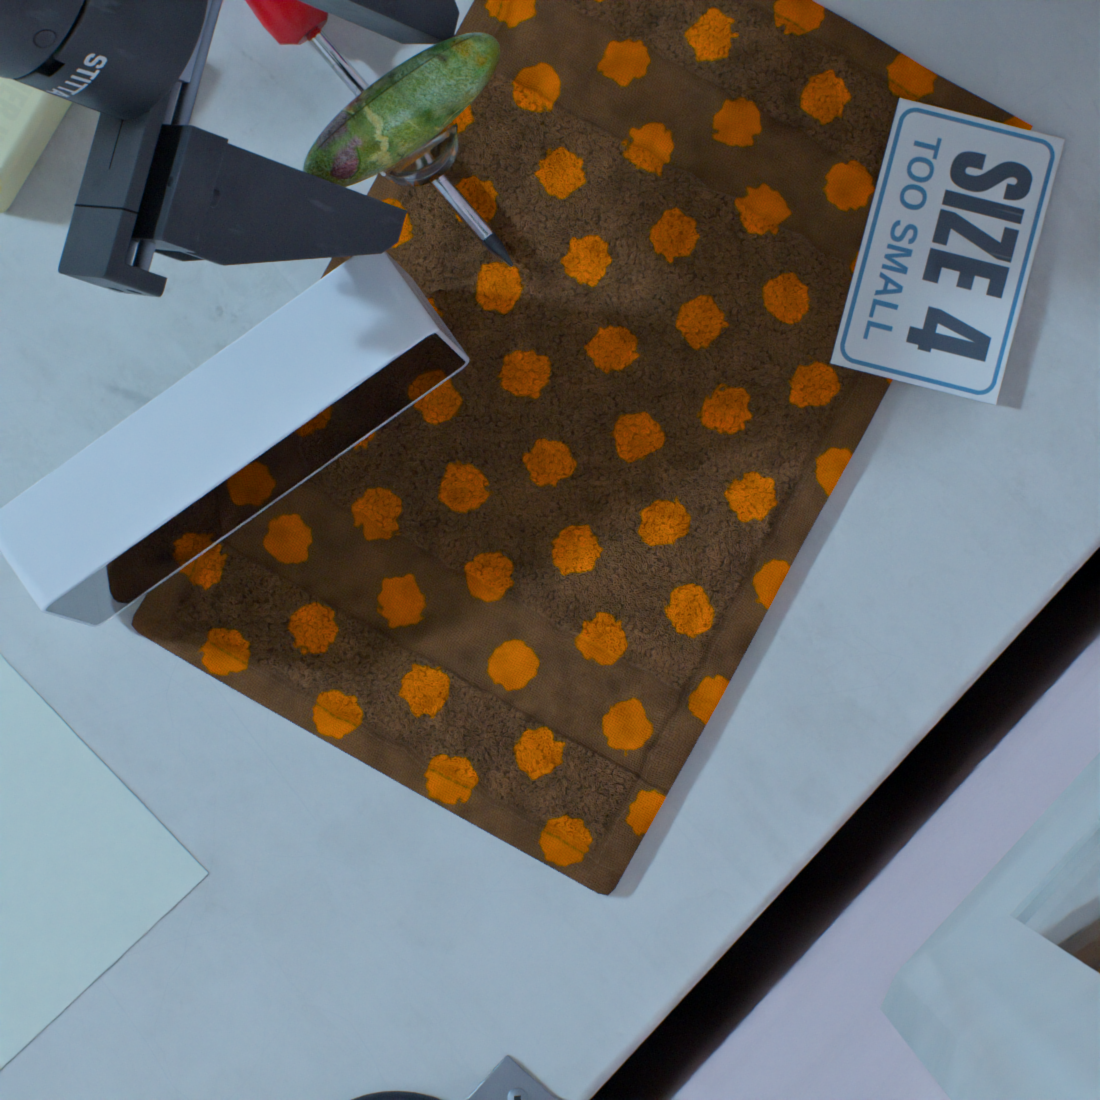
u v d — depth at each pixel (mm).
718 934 1046
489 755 1045
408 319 977
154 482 983
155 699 1052
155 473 984
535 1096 1044
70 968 1049
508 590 1047
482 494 1048
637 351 1048
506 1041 1047
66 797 1051
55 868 1050
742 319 1048
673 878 1047
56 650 1053
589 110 1051
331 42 1044
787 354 1047
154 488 983
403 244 1051
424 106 951
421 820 1049
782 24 1051
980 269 1046
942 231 1046
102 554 983
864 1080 785
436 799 1045
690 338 1048
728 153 1050
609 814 1044
